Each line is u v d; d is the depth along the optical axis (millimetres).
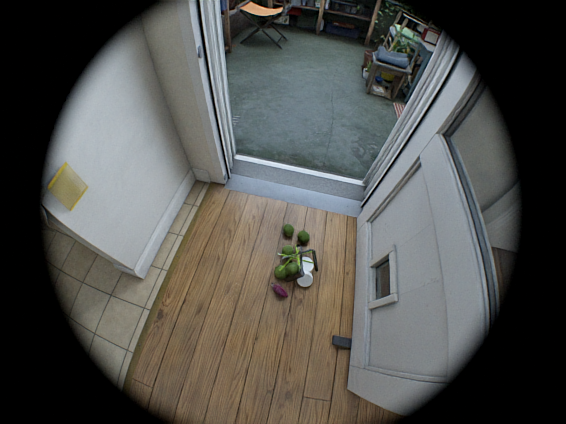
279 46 2542
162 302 950
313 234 1199
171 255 1074
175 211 1179
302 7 2771
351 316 980
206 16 688
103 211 696
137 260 942
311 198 1327
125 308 915
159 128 904
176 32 640
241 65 2244
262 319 950
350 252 1156
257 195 1315
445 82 633
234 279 1037
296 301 1003
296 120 1749
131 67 653
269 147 1552
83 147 561
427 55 1655
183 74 776
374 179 1241
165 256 1069
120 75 618
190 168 1269
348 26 3007
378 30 3043
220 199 1280
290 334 924
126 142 735
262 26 2399
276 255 1118
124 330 863
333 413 761
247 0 2362
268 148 1545
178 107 916
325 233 1208
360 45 2943
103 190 679
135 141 780
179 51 699
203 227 1173
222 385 796
